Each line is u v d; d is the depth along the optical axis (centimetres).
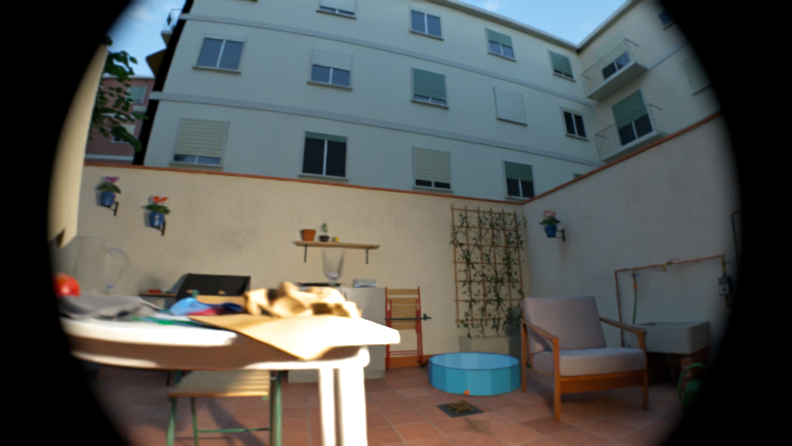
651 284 252.6
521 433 158.6
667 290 237.5
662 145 247.8
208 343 43.6
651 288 252.2
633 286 263.7
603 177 310.4
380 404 215.4
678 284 228.4
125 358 42.9
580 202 339.1
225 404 199.8
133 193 293.8
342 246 335.4
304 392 240.4
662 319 238.8
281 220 335.2
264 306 77.9
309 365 51.5
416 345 348.5
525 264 418.5
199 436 145.7
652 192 257.1
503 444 147.1
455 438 157.4
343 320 59.2
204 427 157.9
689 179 223.7
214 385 101.9
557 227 371.1
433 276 373.9
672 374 205.2
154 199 278.7
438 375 254.2
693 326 186.1
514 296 401.9
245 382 109.7
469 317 375.9
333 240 347.3
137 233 287.4
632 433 138.6
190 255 299.5
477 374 235.6
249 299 74.1
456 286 376.8
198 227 307.7
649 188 260.1
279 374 125.6
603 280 303.0
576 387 174.0
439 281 374.7
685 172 227.1
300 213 343.1
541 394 225.3
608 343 289.0
